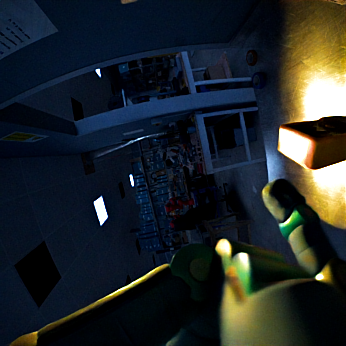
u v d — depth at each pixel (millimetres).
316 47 278
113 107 1800
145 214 5202
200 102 1685
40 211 1821
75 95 3417
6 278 1056
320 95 321
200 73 3507
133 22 381
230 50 2019
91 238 3040
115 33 409
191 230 3088
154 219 5298
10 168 1428
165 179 5152
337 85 266
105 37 413
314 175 411
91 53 470
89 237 2978
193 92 1755
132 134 2597
